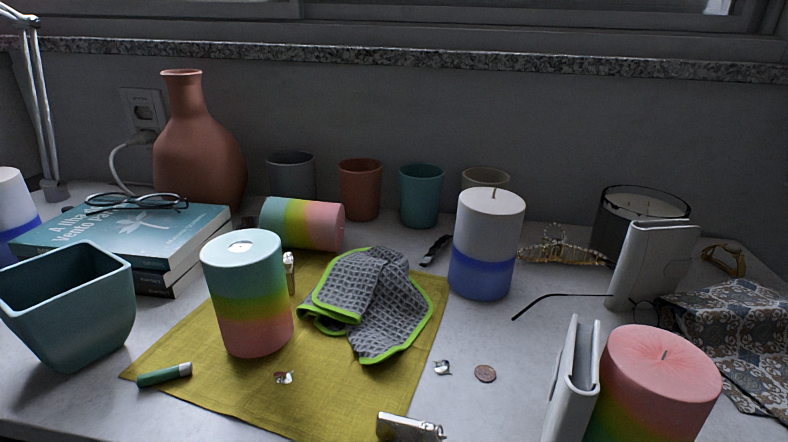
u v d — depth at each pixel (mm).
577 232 621
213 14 617
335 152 666
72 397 339
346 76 609
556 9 566
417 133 630
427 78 591
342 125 644
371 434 315
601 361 278
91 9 643
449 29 569
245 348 363
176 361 375
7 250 485
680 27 551
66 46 637
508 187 645
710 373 252
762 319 395
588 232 622
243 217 621
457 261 465
